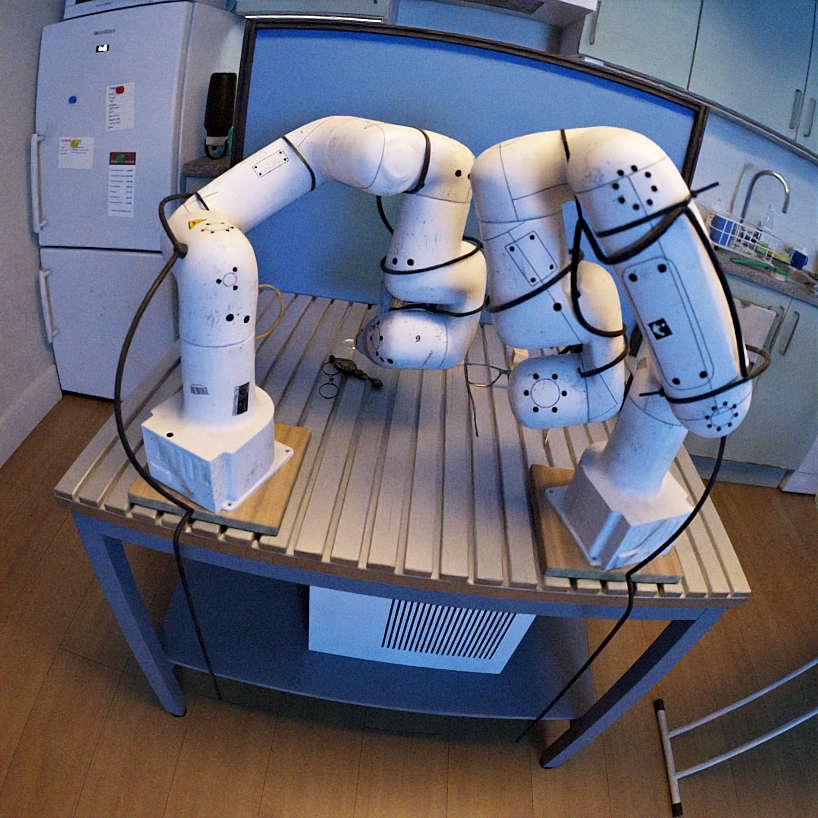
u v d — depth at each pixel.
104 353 1.667
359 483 0.643
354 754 0.952
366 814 0.831
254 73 0.837
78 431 1.656
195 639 0.897
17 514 1.287
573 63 0.775
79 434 1.645
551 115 0.851
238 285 0.464
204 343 0.485
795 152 1.591
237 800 0.807
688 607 0.567
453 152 0.522
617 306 0.469
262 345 0.909
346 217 0.996
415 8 1.513
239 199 0.544
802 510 1.861
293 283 1.081
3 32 0.877
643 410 0.508
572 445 0.776
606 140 0.316
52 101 1.164
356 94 0.858
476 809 0.862
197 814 0.755
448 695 0.887
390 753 0.965
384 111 0.875
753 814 0.776
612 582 0.556
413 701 0.868
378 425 0.748
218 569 1.052
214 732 0.931
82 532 0.590
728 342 0.348
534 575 0.555
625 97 0.810
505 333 0.498
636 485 0.542
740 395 0.369
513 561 0.570
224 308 0.469
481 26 1.539
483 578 0.545
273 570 0.581
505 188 0.417
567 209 0.950
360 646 0.906
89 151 1.269
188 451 0.508
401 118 0.881
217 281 0.449
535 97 0.835
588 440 0.814
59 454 1.541
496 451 0.757
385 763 0.943
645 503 0.539
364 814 0.831
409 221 0.573
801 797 0.780
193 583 1.007
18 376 1.502
